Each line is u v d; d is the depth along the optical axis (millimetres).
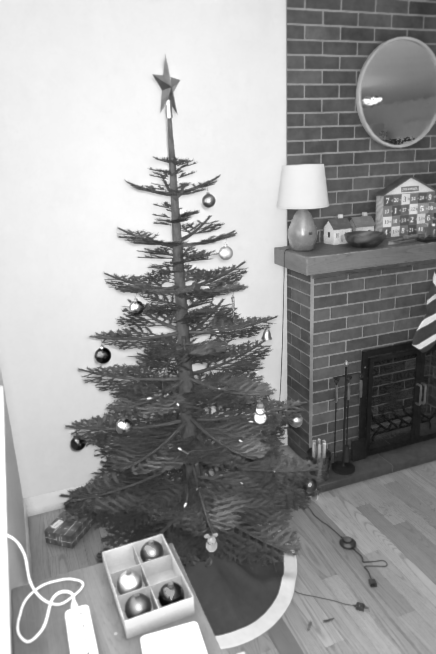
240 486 2065
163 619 1205
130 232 2056
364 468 3037
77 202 2511
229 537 2071
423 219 3124
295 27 2644
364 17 2757
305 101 2762
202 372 2201
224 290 1898
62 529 2611
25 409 2681
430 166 3140
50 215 2484
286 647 2023
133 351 2803
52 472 2820
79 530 2629
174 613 1213
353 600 2219
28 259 2500
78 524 2643
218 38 2542
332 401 2982
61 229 2517
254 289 2959
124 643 1172
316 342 2839
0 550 1156
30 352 2616
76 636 1153
